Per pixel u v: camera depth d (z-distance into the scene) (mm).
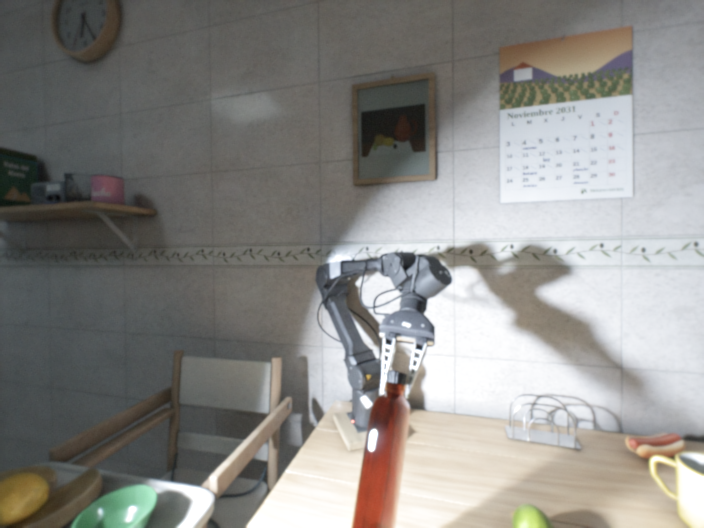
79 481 568
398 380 473
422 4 896
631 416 783
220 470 597
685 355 753
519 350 846
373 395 764
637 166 772
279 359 886
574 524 512
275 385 876
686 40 743
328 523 518
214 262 1088
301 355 1010
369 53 938
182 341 1128
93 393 1243
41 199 1147
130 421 836
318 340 994
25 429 1345
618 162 778
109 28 1153
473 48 863
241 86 1050
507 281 851
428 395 909
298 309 1010
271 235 1030
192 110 1101
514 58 836
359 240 955
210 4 1076
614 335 790
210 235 1091
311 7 982
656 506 545
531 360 839
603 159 786
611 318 791
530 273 836
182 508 548
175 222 1128
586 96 794
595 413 803
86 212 1060
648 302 770
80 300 1252
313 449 713
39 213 1072
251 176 1046
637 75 769
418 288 615
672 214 755
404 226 919
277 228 1024
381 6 926
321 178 983
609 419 795
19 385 1350
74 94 1242
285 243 1019
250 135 1044
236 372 913
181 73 1111
